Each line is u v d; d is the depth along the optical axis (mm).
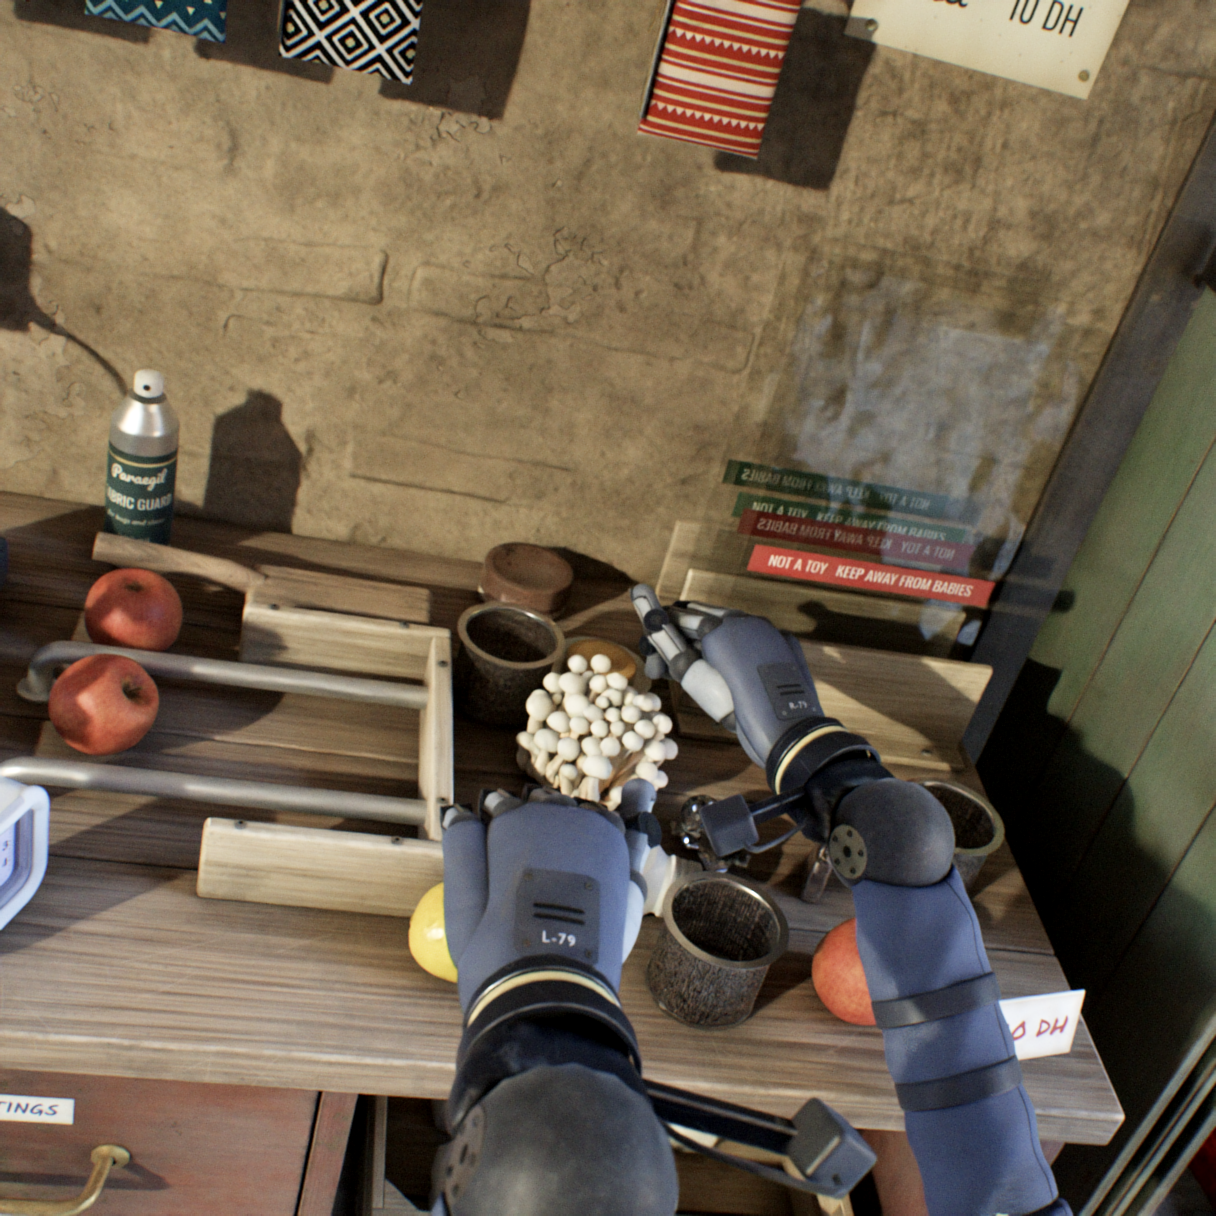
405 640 1066
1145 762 1143
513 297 1147
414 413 1192
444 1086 849
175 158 1057
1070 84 1092
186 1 930
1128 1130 1093
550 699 1071
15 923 848
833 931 935
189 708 1028
